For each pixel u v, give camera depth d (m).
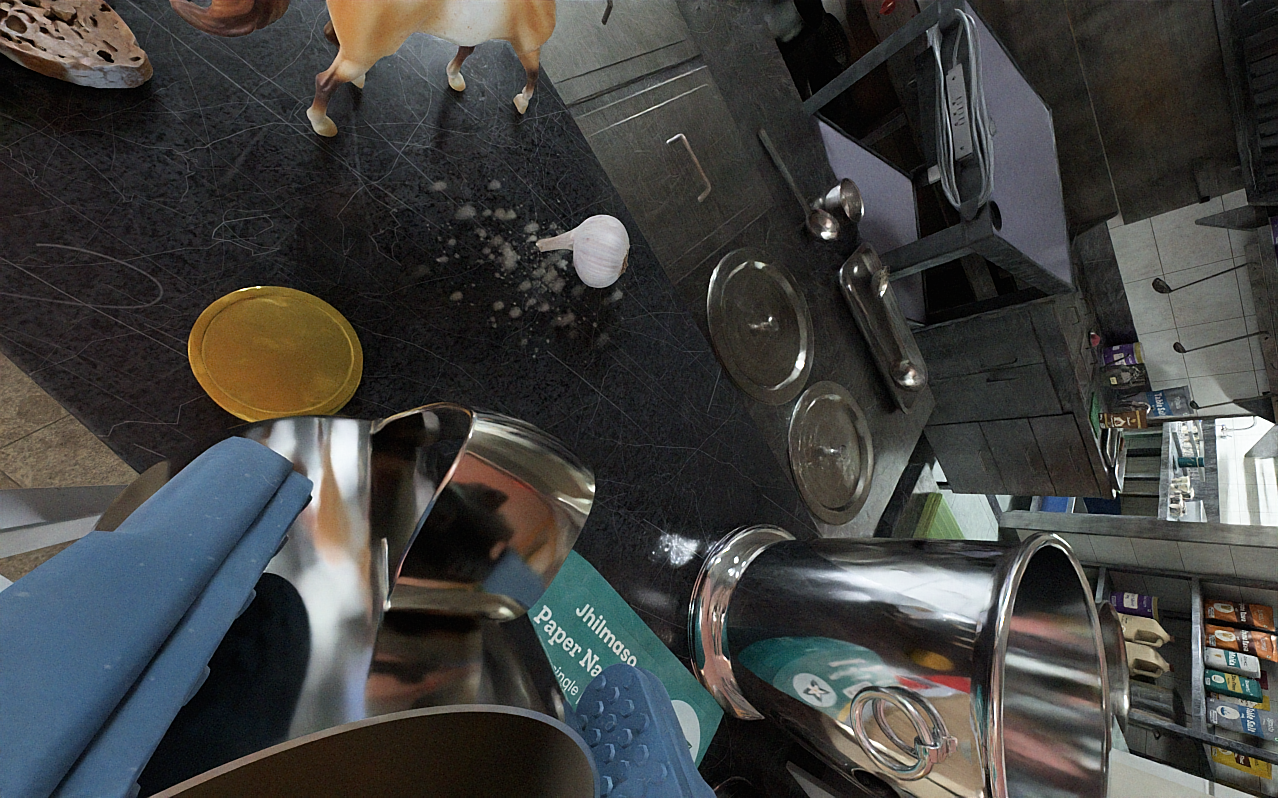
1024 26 1.917
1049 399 2.121
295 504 0.051
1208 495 3.542
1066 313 2.002
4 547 0.252
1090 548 3.206
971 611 0.254
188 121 0.254
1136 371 2.201
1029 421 2.248
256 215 0.267
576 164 0.399
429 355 0.314
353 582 0.061
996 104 1.050
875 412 0.941
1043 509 3.594
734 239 0.740
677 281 0.651
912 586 0.287
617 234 0.346
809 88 2.000
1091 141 1.998
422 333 0.313
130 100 0.241
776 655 0.340
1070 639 0.341
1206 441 3.879
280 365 0.250
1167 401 2.333
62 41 0.218
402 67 0.323
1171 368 2.341
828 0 2.292
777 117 0.844
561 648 0.286
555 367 0.368
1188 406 2.311
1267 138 1.650
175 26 0.255
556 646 0.284
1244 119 1.659
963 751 0.231
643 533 0.401
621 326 0.410
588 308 0.392
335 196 0.291
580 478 0.061
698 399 0.455
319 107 0.267
